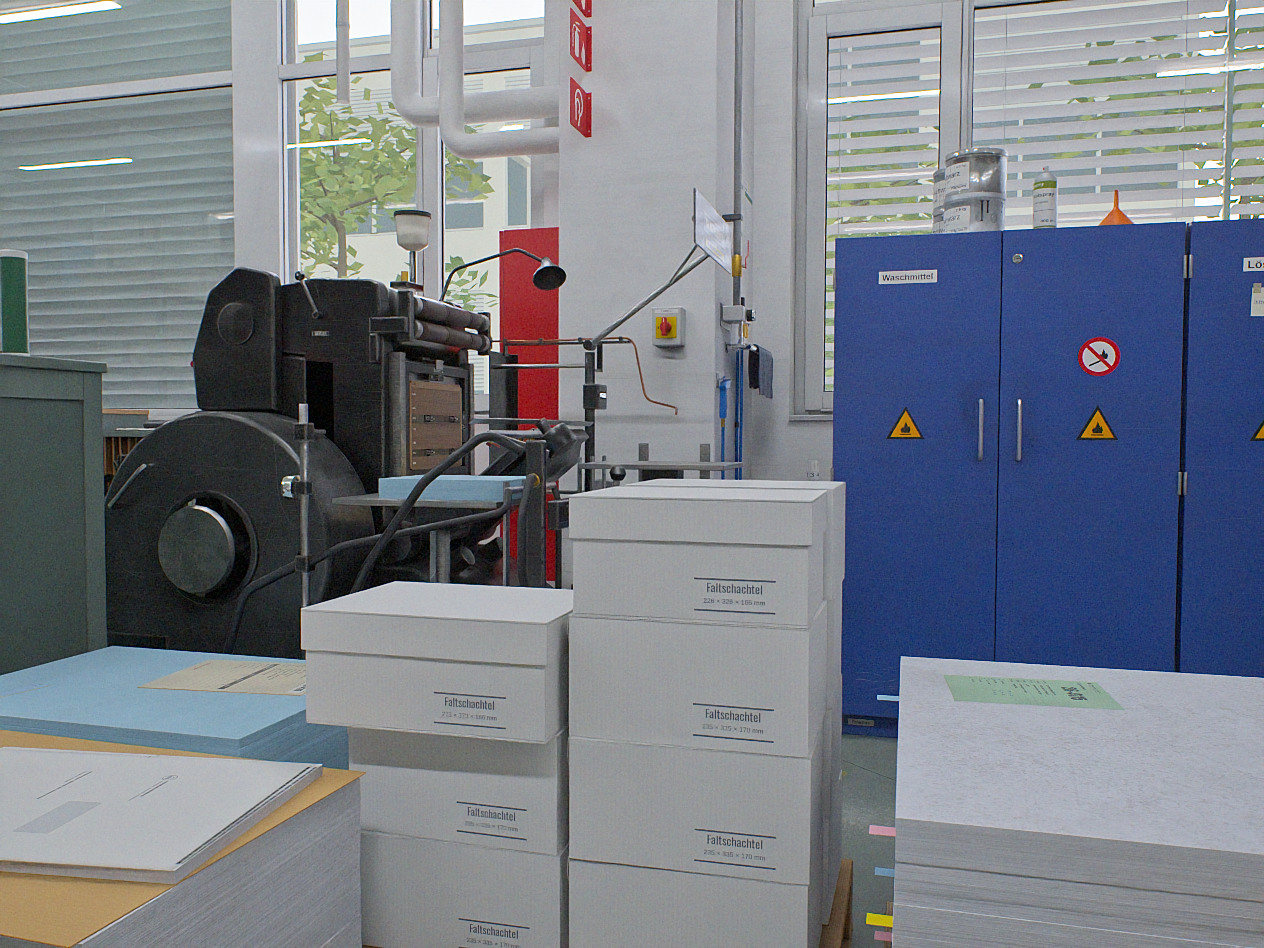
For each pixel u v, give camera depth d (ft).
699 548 4.466
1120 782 3.378
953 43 13.101
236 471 7.906
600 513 4.568
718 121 10.942
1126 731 3.957
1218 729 3.987
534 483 6.675
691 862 4.511
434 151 15.117
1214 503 8.829
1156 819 3.055
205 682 6.225
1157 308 8.889
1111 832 2.955
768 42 13.256
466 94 13.947
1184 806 3.163
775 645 4.377
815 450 13.299
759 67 13.300
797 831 4.386
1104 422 9.038
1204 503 8.850
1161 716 4.168
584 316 11.336
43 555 7.202
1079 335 9.067
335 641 4.790
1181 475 8.873
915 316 9.439
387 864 4.917
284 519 7.807
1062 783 3.367
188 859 3.630
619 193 11.172
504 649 4.558
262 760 4.873
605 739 4.618
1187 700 4.419
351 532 8.019
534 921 4.734
